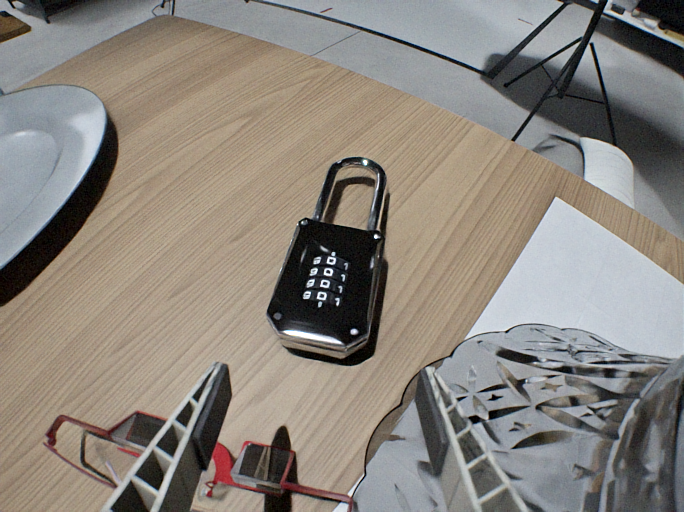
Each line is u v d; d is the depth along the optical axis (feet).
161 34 1.308
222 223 0.761
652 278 0.740
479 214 0.812
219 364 0.376
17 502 0.437
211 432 0.319
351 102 1.031
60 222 0.745
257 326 0.638
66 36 7.023
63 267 0.680
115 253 0.706
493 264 0.738
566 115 5.606
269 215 0.779
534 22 8.197
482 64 6.336
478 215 0.810
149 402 0.551
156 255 0.709
